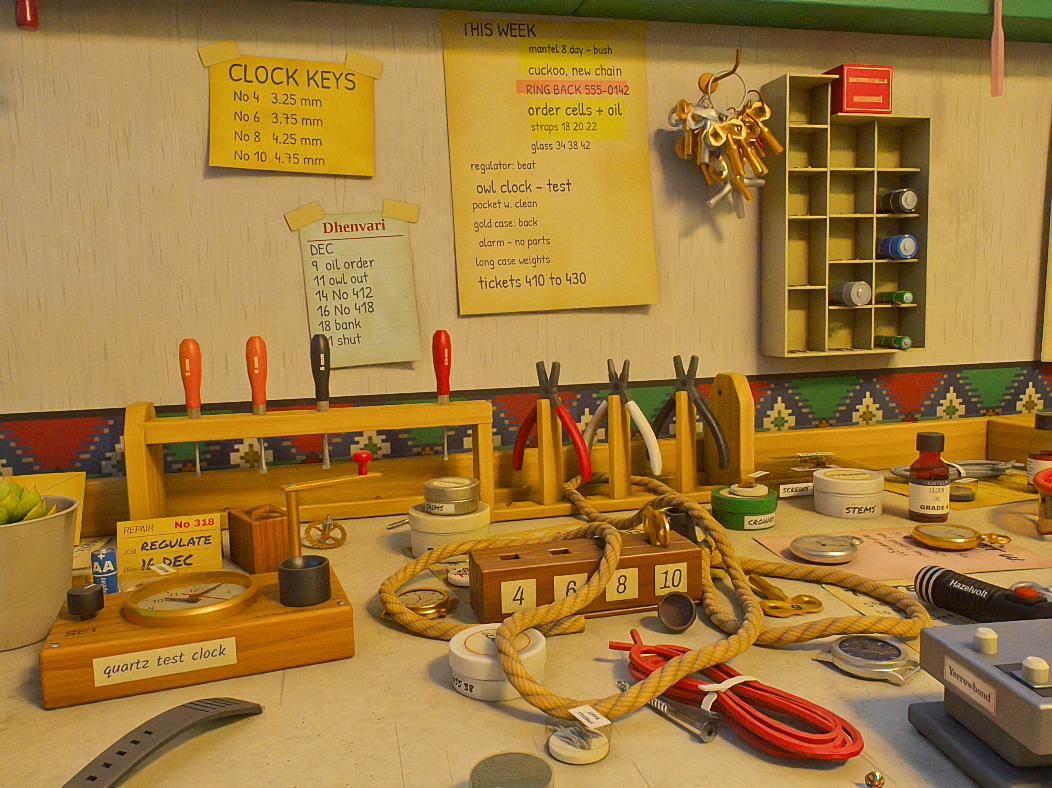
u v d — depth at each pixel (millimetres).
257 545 639
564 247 874
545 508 788
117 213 772
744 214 882
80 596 463
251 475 794
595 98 867
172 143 777
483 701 429
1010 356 1024
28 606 513
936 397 1004
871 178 919
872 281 927
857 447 950
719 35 894
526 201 860
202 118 781
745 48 902
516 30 841
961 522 737
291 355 821
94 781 345
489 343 867
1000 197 998
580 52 859
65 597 540
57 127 753
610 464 806
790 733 366
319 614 476
